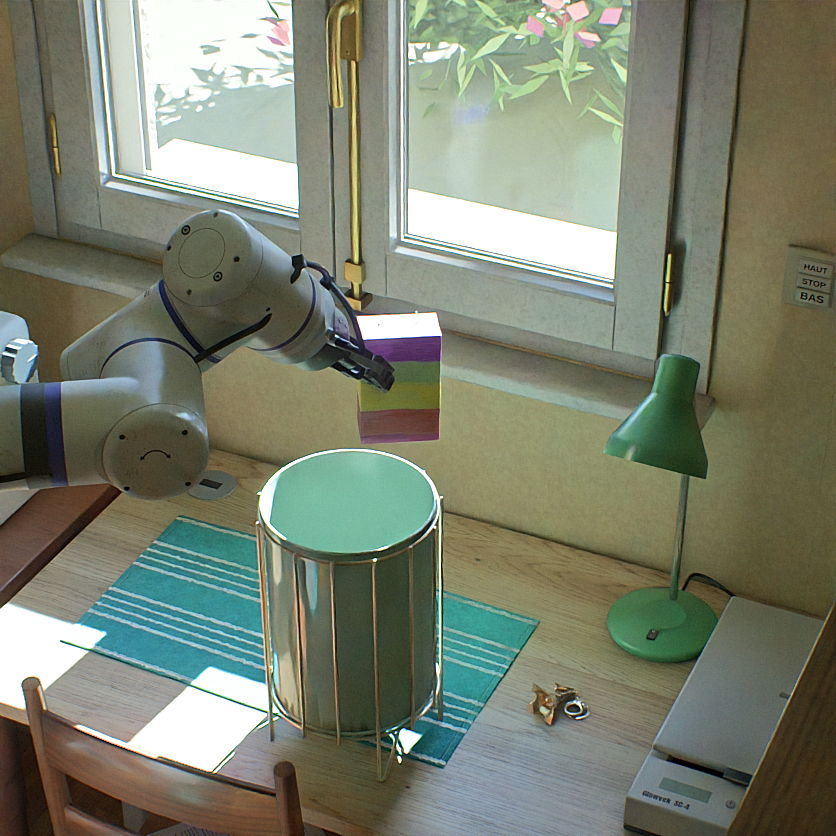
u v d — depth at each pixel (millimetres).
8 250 2859
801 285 2378
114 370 1839
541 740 2397
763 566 2632
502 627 2578
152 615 2597
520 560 2706
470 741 2395
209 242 1850
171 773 2221
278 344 1942
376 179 2569
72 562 2698
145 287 2767
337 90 2455
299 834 2213
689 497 2628
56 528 2799
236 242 1836
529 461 2717
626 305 2497
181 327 1883
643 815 2238
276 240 2694
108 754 2256
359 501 2352
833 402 2456
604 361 2578
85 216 2825
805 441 2503
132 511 2801
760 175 2343
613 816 2287
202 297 1837
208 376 2902
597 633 2572
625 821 2255
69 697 2461
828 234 2343
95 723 2420
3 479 1760
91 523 2776
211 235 1851
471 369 2582
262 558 2303
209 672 2499
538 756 2373
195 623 2583
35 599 2629
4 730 2826
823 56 2233
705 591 2648
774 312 2429
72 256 2844
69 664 2515
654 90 2328
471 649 2539
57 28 2675
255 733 2406
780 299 2416
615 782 2335
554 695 2445
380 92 2498
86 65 2687
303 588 2192
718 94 2305
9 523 2809
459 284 2596
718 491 2602
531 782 2334
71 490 2879
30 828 3319
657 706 2450
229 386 2894
